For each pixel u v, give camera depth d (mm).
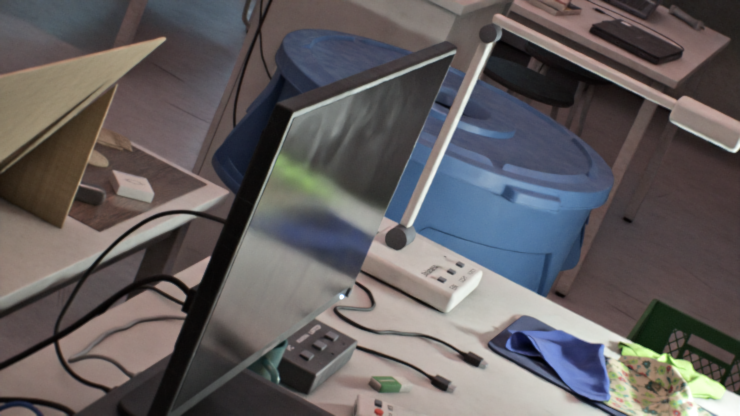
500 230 3327
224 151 3458
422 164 3238
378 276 2783
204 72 6311
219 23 7011
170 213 2000
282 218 1686
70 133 2443
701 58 5954
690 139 8608
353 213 1958
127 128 5432
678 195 7485
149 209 2668
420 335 2641
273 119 1559
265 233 1655
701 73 6607
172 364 1624
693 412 2735
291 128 1571
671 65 5602
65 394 2042
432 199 3275
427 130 3330
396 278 2775
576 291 5755
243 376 2013
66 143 2447
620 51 5464
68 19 6228
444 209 3282
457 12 4066
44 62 5688
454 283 2808
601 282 5950
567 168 3495
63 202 2463
